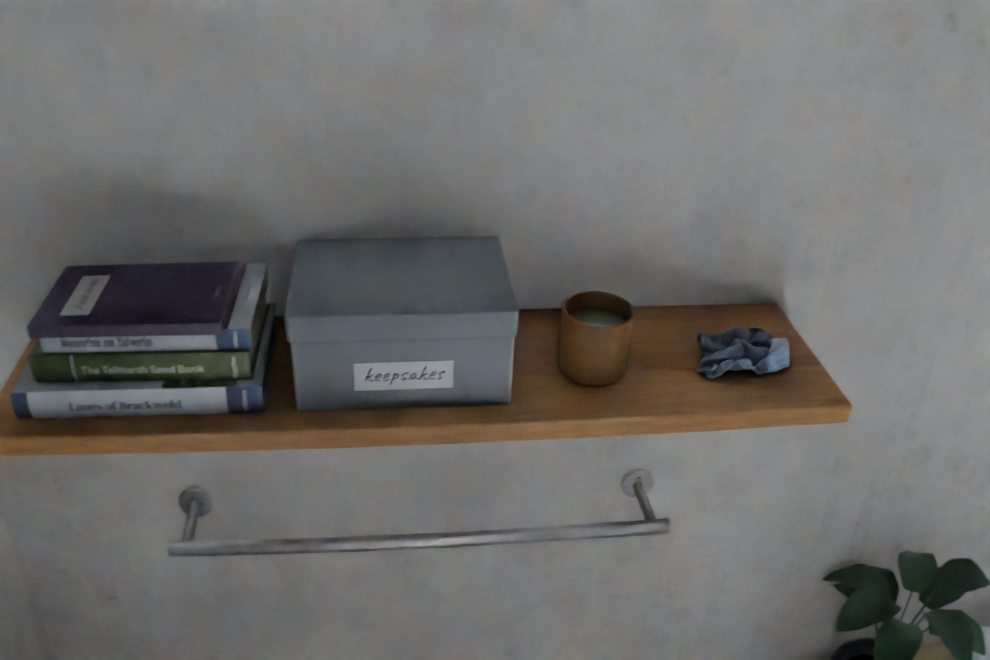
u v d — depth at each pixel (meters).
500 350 0.799
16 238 0.866
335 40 0.808
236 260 0.915
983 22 0.870
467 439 0.810
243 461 1.055
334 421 0.798
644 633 1.327
